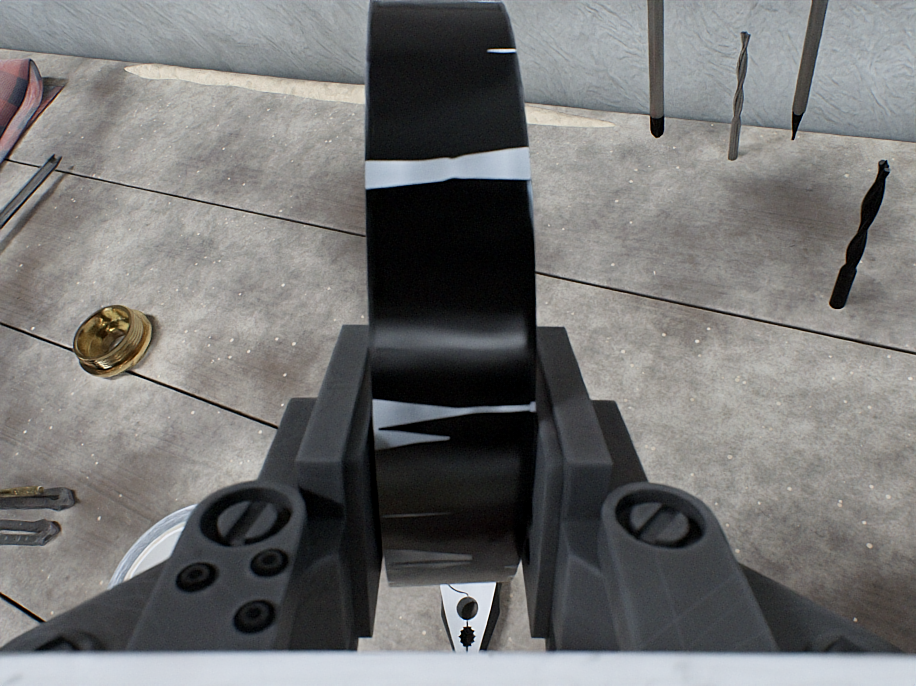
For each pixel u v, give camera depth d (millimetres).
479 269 82
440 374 83
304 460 77
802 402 357
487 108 86
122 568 379
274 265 508
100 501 432
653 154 475
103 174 625
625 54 467
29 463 463
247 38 619
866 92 418
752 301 396
